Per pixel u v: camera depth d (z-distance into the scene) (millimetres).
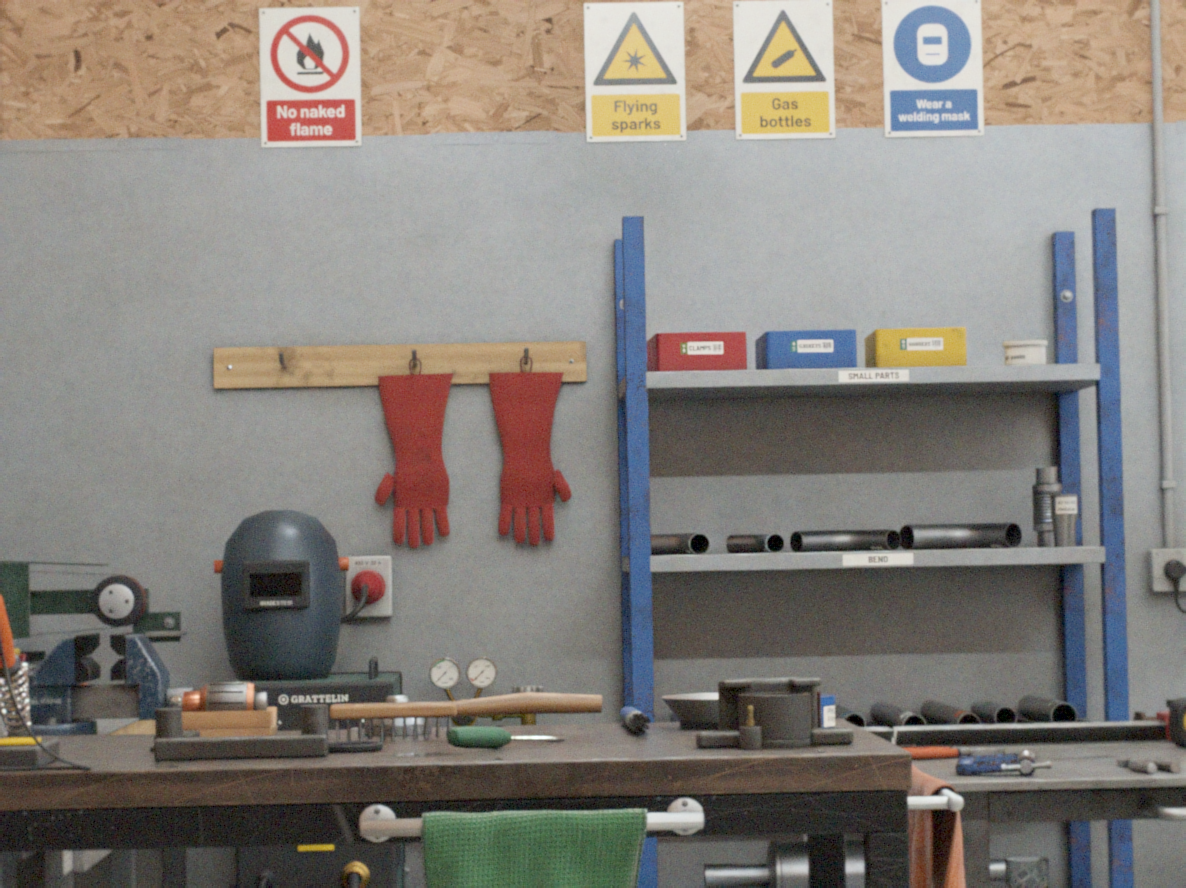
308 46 6148
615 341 6147
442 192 6148
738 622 6134
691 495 6140
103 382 6114
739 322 6156
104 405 6113
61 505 6103
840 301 6163
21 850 2905
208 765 2943
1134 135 6193
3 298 6115
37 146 6127
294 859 5534
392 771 2914
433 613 6117
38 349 6113
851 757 2927
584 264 6151
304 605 5694
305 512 6117
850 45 6183
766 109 6171
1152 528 6165
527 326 6143
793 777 2925
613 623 6126
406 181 6147
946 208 6176
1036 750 4432
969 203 6178
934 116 6180
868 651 6139
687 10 6176
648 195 6160
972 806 3948
